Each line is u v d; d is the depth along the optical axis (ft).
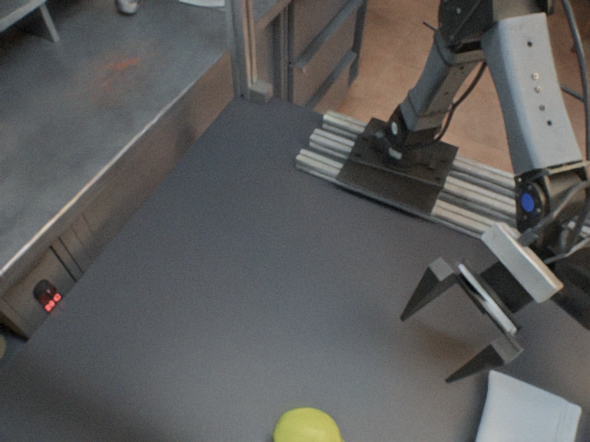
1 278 2.664
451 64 2.203
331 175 3.224
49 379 2.528
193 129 3.974
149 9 4.039
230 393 2.500
